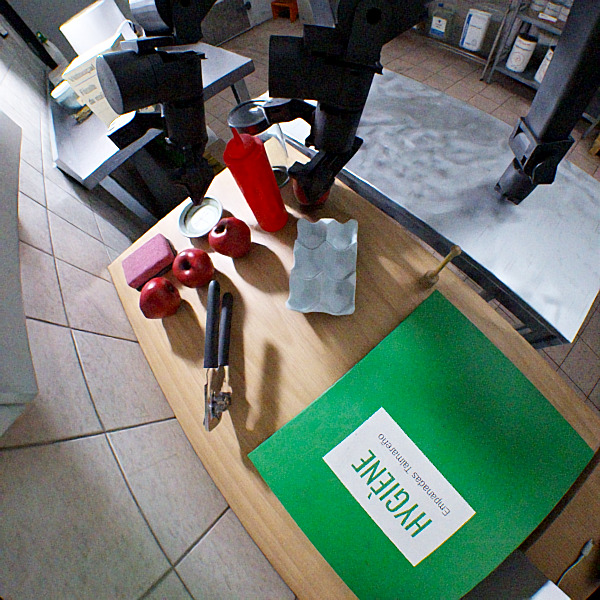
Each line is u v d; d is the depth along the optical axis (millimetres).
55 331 259
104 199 741
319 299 356
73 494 155
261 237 433
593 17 130
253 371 356
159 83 222
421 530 212
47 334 245
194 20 200
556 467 202
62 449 175
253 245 431
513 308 363
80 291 353
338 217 419
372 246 390
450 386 259
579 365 921
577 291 314
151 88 220
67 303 309
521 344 297
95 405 243
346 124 269
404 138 477
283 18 2709
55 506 136
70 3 1417
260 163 297
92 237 506
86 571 119
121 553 149
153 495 220
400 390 269
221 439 329
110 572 130
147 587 141
